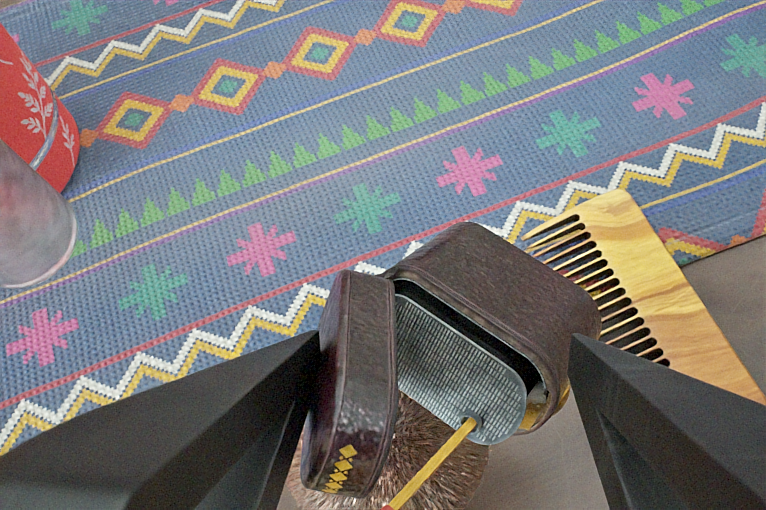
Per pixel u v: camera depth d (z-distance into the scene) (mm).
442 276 156
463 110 368
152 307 330
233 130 375
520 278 167
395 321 138
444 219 338
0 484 75
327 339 141
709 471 82
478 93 372
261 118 377
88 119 387
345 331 131
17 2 439
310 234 341
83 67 405
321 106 377
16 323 333
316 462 119
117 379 314
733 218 324
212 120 380
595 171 343
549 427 291
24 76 329
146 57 405
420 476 135
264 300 326
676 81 365
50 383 317
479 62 382
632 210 316
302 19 408
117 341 324
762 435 87
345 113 374
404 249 332
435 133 363
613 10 391
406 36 395
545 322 155
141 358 318
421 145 360
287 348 130
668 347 290
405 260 161
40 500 73
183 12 419
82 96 396
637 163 343
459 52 387
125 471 78
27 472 77
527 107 365
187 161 368
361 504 209
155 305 331
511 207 338
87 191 365
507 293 160
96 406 309
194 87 392
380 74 384
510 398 143
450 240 171
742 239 319
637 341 294
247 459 121
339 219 344
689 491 88
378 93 378
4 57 313
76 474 77
